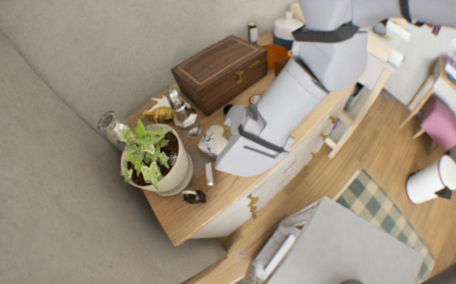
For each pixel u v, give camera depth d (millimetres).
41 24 220
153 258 342
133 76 531
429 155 1024
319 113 478
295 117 206
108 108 536
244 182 412
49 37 260
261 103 224
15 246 72
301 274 285
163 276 312
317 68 164
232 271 958
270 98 211
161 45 525
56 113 320
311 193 1150
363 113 764
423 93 1085
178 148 364
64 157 277
